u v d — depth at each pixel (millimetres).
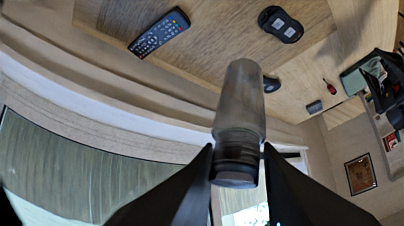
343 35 341
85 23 212
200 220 52
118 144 327
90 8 191
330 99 698
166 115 385
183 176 53
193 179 53
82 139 248
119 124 325
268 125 835
